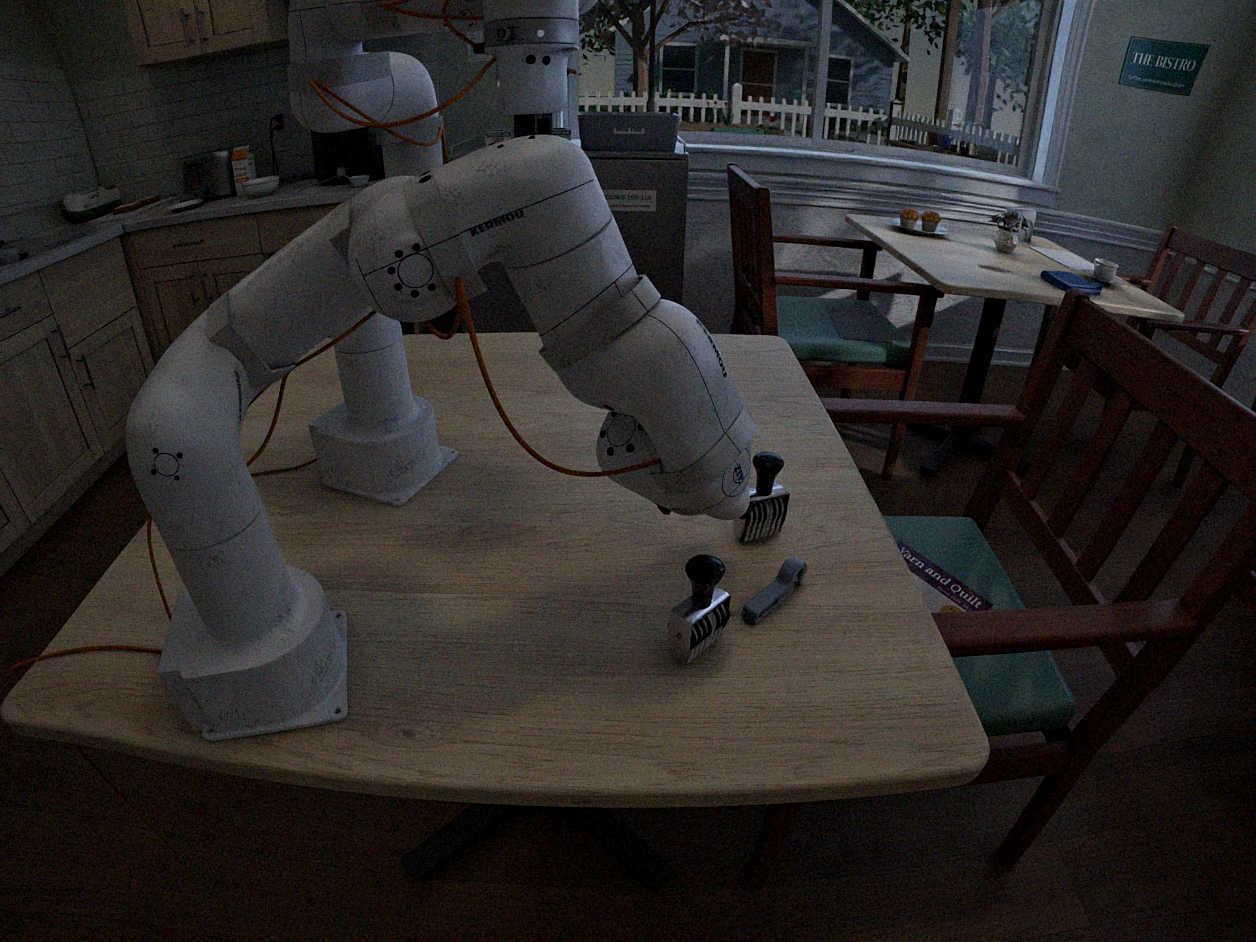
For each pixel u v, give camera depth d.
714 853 1.096
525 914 0.992
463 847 1.069
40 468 1.719
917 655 0.554
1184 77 2.198
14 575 1.611
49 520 1.820
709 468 0.447
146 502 0.375
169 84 2.233
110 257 1.989
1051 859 1.018
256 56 2.212
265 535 0.441
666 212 2.108
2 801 1.035
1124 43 2.146
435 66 2.302
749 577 0.644
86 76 2.185
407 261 0.351
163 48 1.910
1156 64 2.177
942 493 2.071
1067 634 0.648
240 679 0.437
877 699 0.515
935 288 1.756
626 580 0.639
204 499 0.381
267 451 0.835
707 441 0.443
